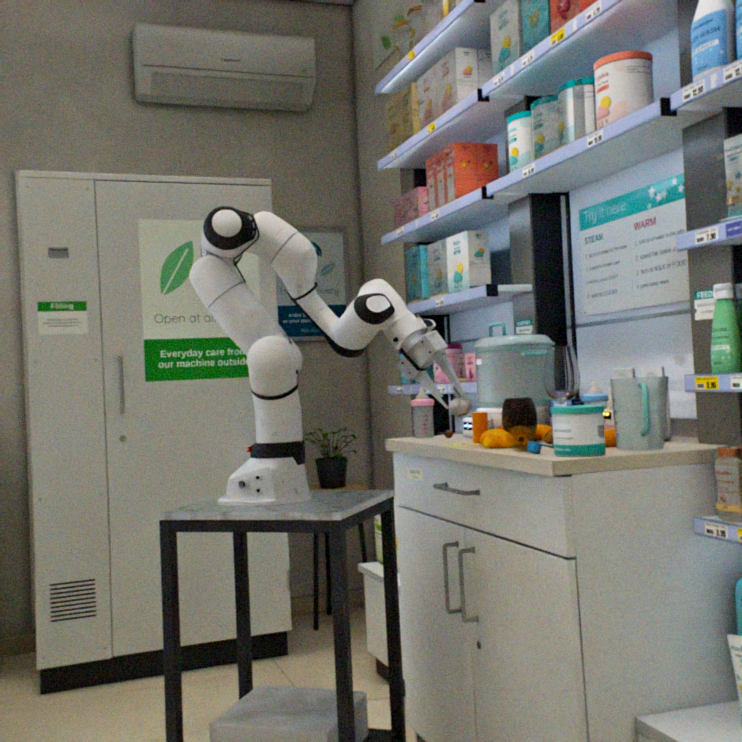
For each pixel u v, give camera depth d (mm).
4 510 3910
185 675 3476
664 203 2263
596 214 2534
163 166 4183
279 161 4361
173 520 2054
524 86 2576
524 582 1939
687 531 1863
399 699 2236
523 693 1967
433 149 3213
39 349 3365
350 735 1907
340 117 4469
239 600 2381
